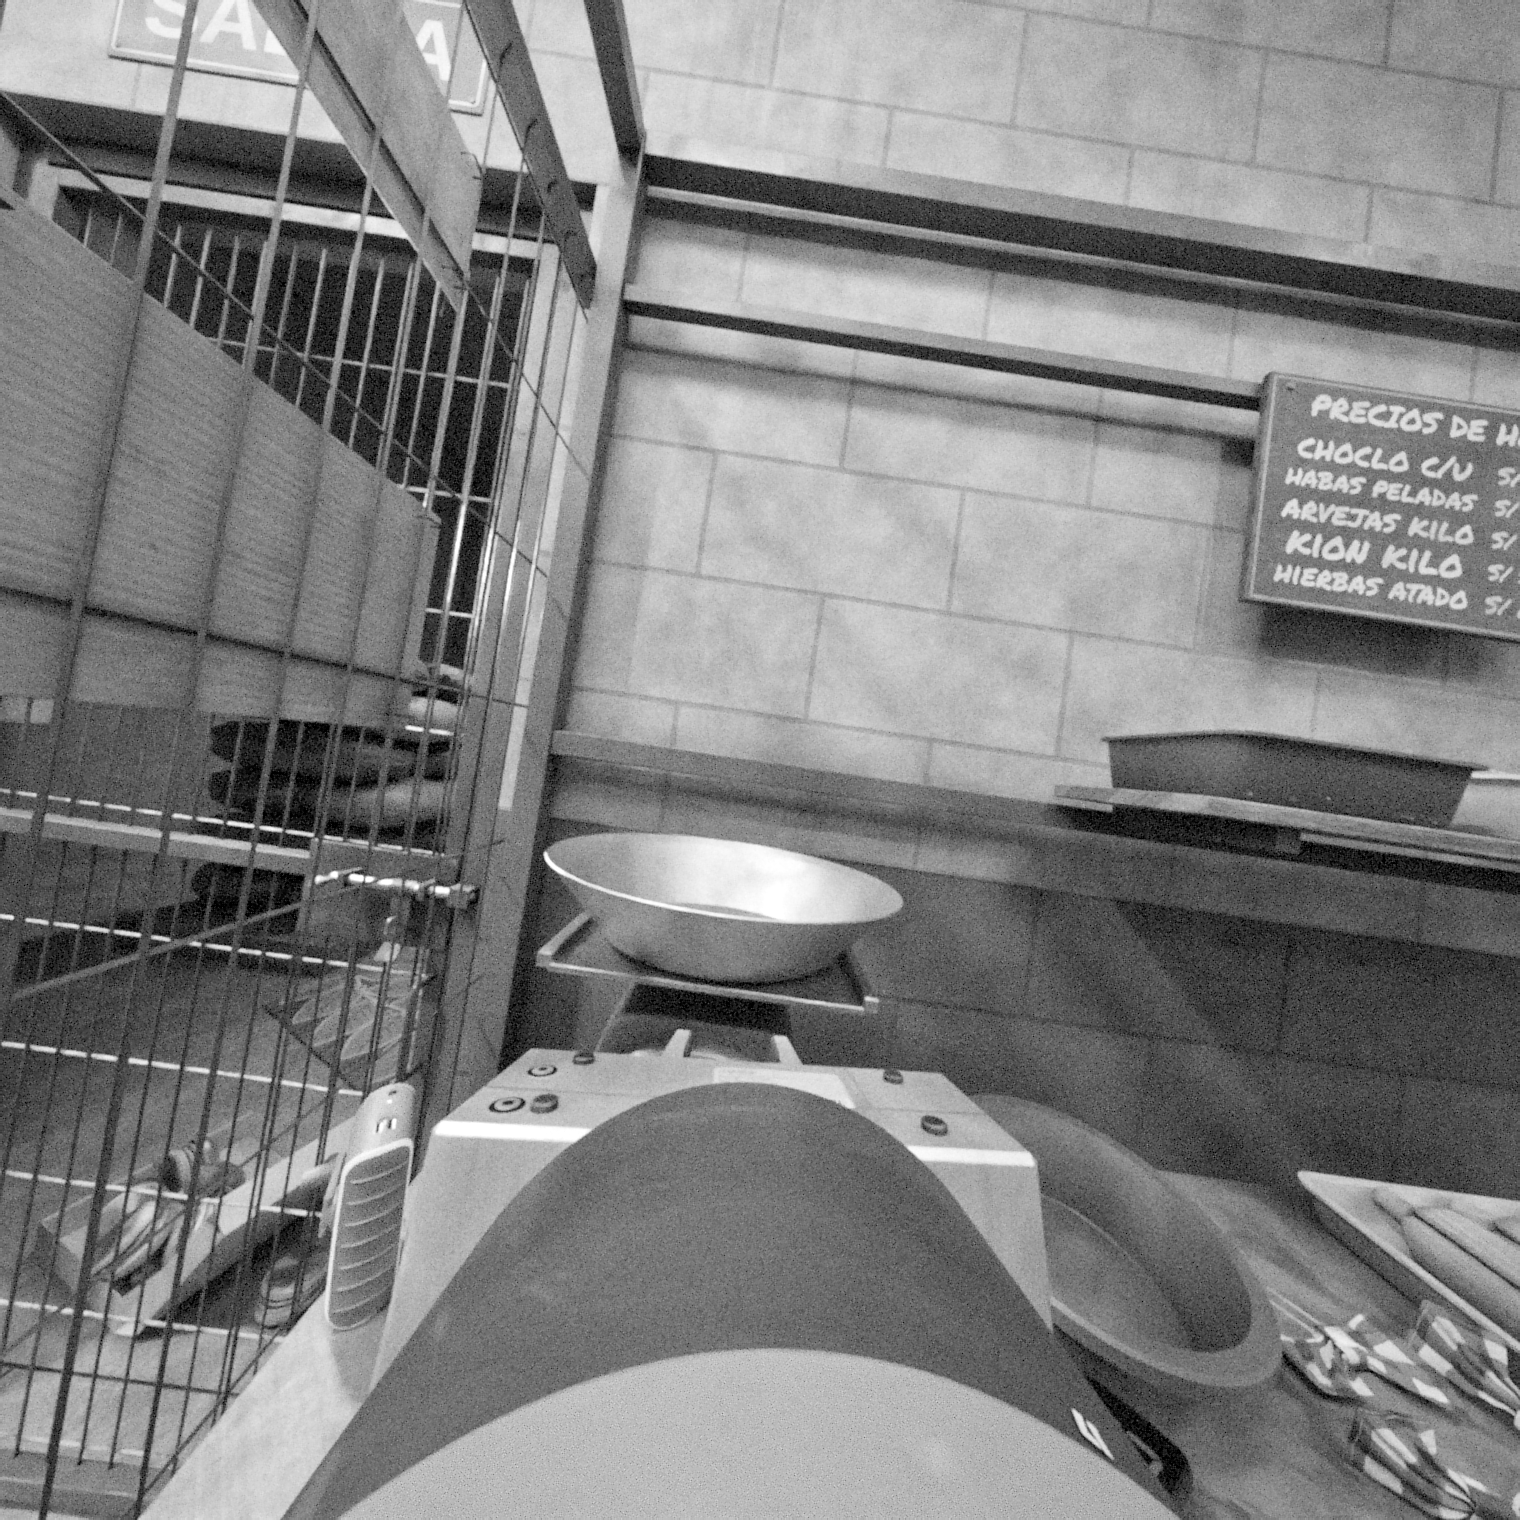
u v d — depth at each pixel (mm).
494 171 711
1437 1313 430
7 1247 1002
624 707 685
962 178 714
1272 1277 481
